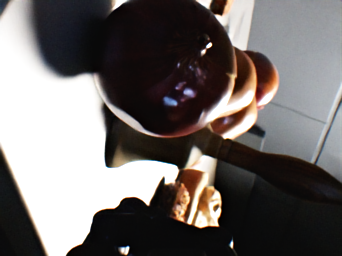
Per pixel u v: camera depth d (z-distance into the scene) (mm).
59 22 351
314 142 1353
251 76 699
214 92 388
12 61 313
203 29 395
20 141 354
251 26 1147
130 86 380
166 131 391
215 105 391
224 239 230
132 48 382
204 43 380
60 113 397
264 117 1358
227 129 820
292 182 506
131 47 382
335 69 1143
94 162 500
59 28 354
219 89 390
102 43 393
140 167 662
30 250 467
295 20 1088
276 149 1438
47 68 356
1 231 517
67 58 379
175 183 810
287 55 1168
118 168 577
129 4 399
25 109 346
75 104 417
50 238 458
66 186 454
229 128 821
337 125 1272
